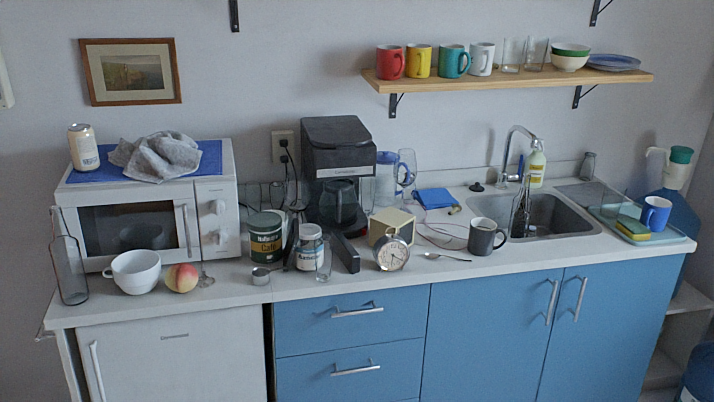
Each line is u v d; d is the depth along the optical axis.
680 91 2.250
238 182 1.965
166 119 1.811
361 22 1.826
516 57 2.014
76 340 1.590
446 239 1.808
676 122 2.313
